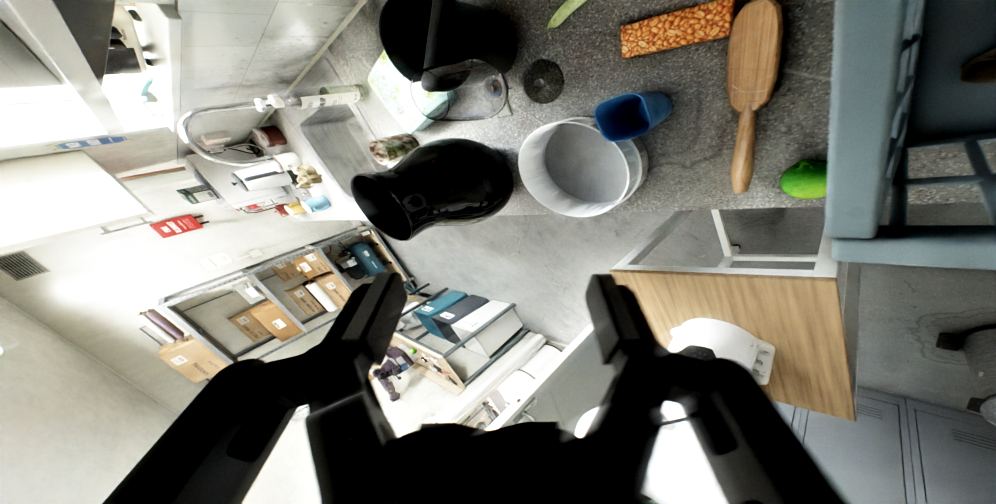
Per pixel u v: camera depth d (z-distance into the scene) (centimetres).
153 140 127.8
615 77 45.8
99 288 267.9
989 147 30.3
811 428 134.1
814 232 119.9
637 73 43.9
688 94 41.9
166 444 6.9
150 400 286.1
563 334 277.4
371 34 69.3
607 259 191.6
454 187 55.4
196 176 180.2
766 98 35.0
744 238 136.5
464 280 329.9
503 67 52.6
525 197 72.0
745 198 45.5
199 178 178.6
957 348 112.1
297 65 89.1
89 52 35.9
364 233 372.4
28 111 94.9
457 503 6.2
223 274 320.6
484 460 6.8
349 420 7.0
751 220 130.4
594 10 42.4
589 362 180.4
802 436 132.2
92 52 36.1
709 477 41.4
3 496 131.6
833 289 49.6
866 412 134.4
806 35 32.8
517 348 293.9
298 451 243.0
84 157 115.2
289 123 125.3
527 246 230.7
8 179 105.1
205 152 88.2
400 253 391.8
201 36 62.4
